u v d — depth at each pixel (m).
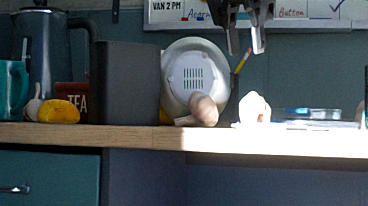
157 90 1.088
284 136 0.918
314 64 1.422
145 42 1.535
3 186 1.039
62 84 1.177
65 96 1.178
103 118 1.041
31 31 1.360
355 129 1.085
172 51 1.110
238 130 0.939
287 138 0.917
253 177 1.454
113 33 1.559
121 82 1.051
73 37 1.589
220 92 1.103
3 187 1.037
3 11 1.651
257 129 0.983
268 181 1.445
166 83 1.101
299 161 1.376
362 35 1.394
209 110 1.016
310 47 1.425
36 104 1.223
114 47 1.043
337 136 0.897
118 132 0.990
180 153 1.412
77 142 1.010
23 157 1.068
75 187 1.039
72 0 1.593
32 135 1.033
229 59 1.476
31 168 1.063
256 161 1.402
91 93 1.082
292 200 1.428
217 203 1.476
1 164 1.080
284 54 1.441
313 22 1.347
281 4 1.431
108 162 1.026
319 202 1.411
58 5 1.604
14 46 1.380
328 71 1.413
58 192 1.048
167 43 1.519
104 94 1.040
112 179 1.038
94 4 1.576
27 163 1.065
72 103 1.134
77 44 1.586
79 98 1.166
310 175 1.418
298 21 1.356
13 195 1.072
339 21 1.332
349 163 1.346
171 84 1.095
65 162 1.045
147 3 1.516
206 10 1.479
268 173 1.445
